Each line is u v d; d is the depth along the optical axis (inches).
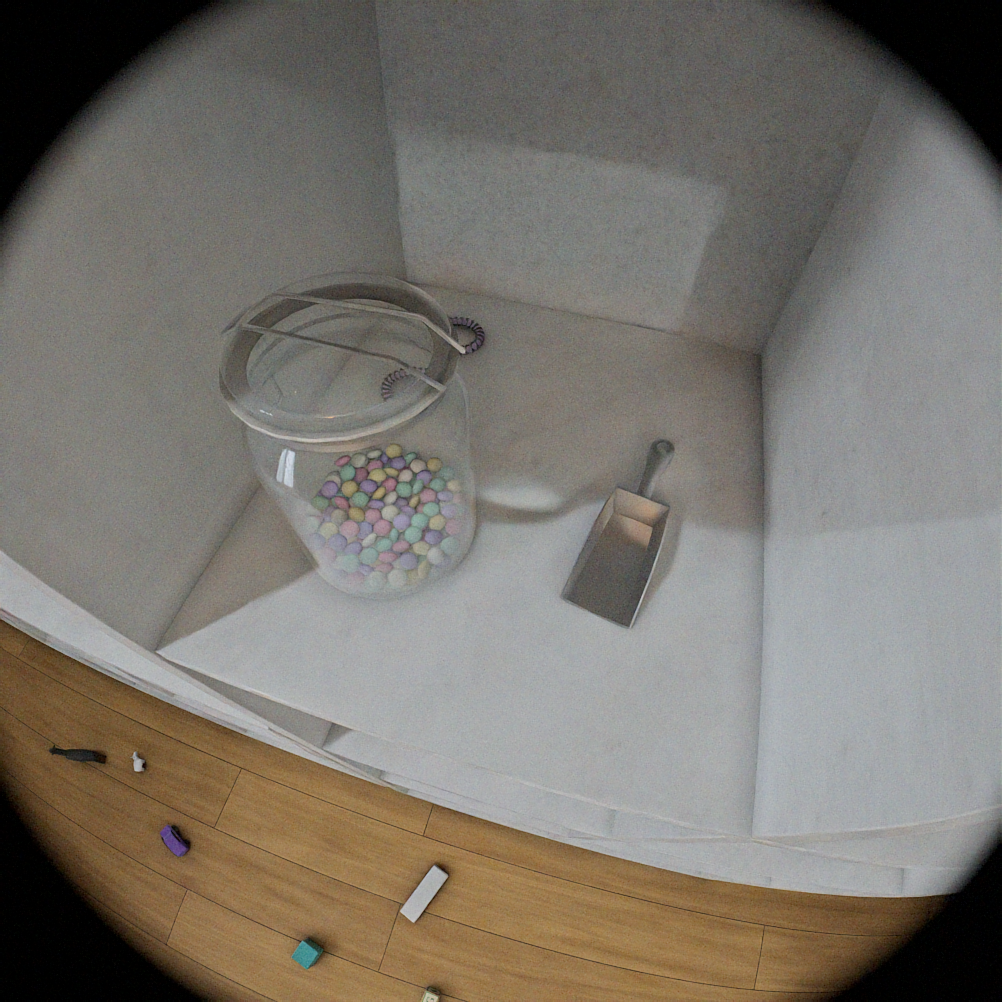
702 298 17.61
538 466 14.32
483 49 13.07
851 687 7.64
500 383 16.16
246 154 9.74
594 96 13.43
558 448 14.73
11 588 24.41
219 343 10.72
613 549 12.85
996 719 4.64
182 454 10.49
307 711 10.57
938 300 7.49
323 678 10.79
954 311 7.01
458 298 18.63
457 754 10.07
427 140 15.63
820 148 12.79
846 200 12.16
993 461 5.69
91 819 42.37
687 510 13.68
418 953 39.07
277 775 46.61
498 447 14.65
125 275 7.96
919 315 8.02
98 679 50.26
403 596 11.94
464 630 11.54
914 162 8.70
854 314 10.66
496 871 43.13
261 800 45.23
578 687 10.93
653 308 18.47
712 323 18.28
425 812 45.66
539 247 17.75
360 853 43.34
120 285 7.92
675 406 15.91
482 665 11.11
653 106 13.24
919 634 6.39
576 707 10.69
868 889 19.41
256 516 13.00
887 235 9.62
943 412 6.93
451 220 17.76
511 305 18.52
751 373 17.00
